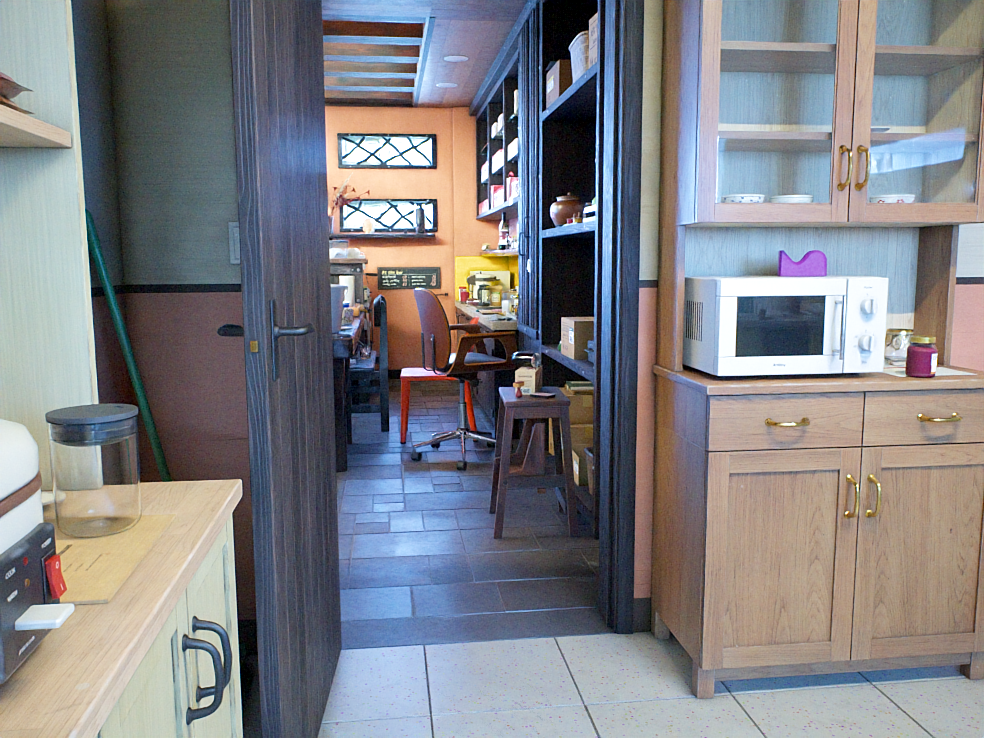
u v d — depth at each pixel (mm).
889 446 2160
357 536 3530
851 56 2134
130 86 2232
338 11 4846
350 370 5286
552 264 4513
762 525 2152
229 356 2354
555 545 3405
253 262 1484
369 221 7878
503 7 4788
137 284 2300
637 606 2601
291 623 1709
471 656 2457
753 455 2116
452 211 8070
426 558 3266
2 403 1274
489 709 2166
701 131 2113
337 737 2044
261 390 1514
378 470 4637
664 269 2396
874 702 2189
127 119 2242
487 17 4984
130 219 2276
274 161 1597
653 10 2369
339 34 5465
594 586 2976
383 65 6546
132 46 2220
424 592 2932
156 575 947
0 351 1264
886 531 2197
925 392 2149
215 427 2375
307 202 1975
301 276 1880
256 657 2458
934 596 2239
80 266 1261
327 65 6497
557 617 2721
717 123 2119
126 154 2253
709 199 2138
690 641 2252
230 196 2299
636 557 2580
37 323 1265
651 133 2414
